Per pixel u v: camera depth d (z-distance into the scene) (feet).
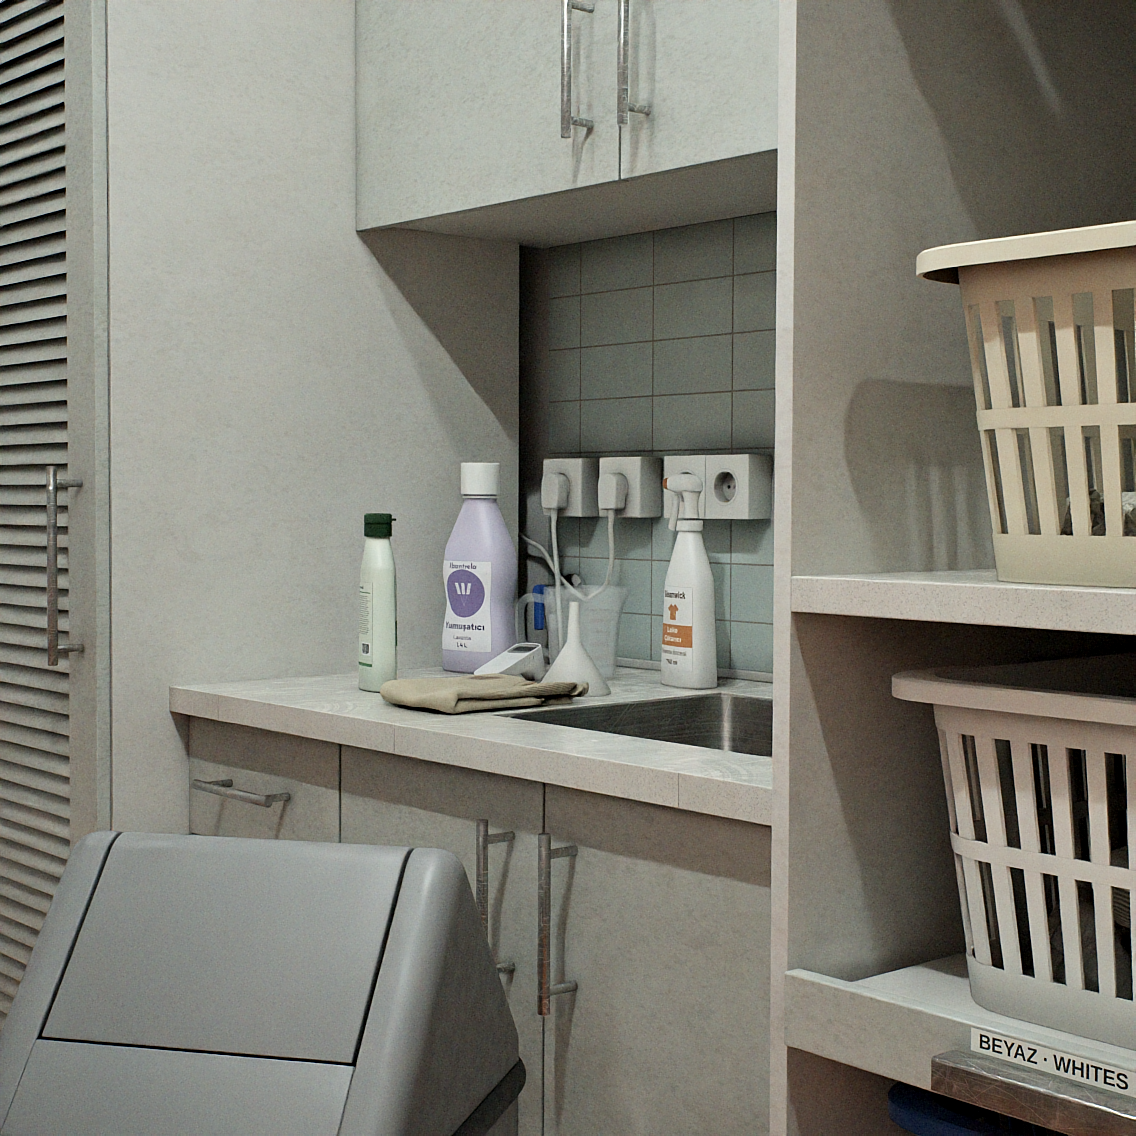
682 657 7.200
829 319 4.578
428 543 8.059
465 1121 4.750
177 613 7.237
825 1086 4.660
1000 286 4.105
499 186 6.980
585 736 5.732
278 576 7.545
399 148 7.478
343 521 7.753
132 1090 4.412
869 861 4.751
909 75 4.759
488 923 5.803
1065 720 4.109
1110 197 5.407
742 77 5.988
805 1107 4.610
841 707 4.656
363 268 7.781
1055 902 4.830
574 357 8.354
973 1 4.931
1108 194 5.400
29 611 7.547
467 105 7.122
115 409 7.030
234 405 7.380
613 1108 5.361
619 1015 5.332
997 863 4.304
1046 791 4.839
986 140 4.991
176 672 7.242
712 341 7.671
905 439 4.797
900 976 4.700
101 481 7.007
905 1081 4.235
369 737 6.147
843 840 4.678
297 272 7.561
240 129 7.360
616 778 5.193
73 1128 4.375
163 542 7.185
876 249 4.692
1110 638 5.484
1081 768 5.401
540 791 5.589
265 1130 4.279
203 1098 4.362
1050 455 4.065
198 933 4.666
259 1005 4.497
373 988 4.494
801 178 4.490
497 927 5.768
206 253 7.273
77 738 7.157
